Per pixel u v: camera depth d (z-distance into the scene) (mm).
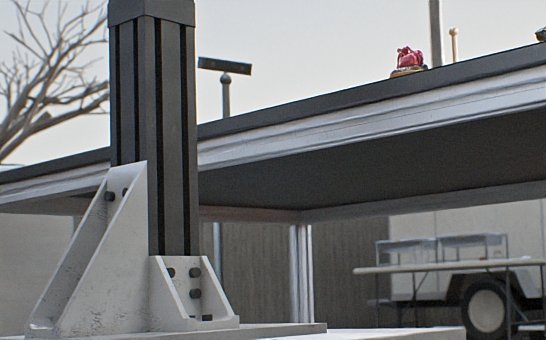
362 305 11124
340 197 1888
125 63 879
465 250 8826
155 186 853
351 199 1936
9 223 2182
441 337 853
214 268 9419
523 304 8678
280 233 10185
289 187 1680
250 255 9812
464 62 873
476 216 8760
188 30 901
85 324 784
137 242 832
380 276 11432
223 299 853
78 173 1331
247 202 1912
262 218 2051
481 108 870
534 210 8344
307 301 2145
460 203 1846
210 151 1146
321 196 1854
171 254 860
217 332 792
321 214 2112
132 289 824
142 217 839
